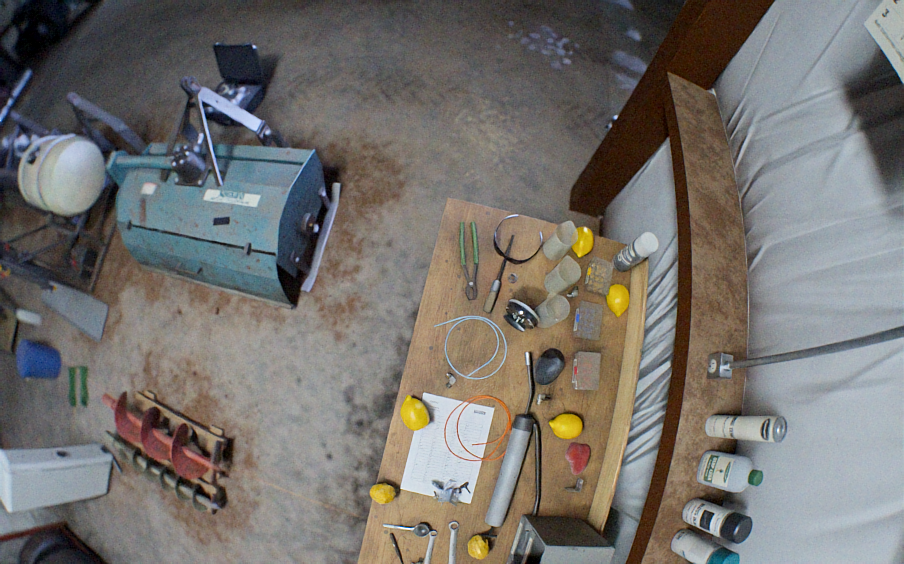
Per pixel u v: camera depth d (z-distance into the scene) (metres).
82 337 1.892
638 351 0.947
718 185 0.854
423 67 2.479
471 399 1.009
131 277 2.025
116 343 1.894
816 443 0.378
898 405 0.202
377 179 2.202
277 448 1.773
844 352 0.370
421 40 2.576
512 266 1.113
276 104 2.394
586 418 0.990
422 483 0.941
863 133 0.315
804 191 0.530
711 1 0.641
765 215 0.694
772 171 0.655
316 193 1.909
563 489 0.933
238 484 1.701
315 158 1.781
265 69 2.515
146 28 2.946
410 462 0.958
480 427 0.986
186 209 1.602
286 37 2.634
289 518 1.662
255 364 1.896
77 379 1.801
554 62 2.533
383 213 2.140
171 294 1.997
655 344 1.183
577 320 1.025
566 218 2.145
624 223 1.711
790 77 0.527
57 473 1.100
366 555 0.874
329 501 1.702
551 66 2.516
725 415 0.633
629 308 1.072
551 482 0.940
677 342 0.784
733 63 0.798
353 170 2.221
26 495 0.814
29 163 1.266
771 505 0.436
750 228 0.775
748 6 0.577
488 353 1.044
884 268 0.286
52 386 1.764
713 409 0.686
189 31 2.797
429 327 1.063
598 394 1.009
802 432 0.429
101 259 2.020
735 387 0.698
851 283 0.377
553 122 2.347
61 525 1.345
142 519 1.565
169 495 1.641
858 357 0.329
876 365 0.278
